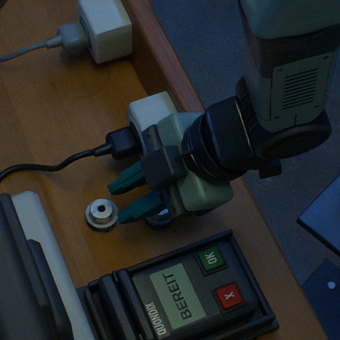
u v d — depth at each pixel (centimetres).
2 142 99.0
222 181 81.4
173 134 82.0
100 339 86.7
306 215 98.4
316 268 195.6
